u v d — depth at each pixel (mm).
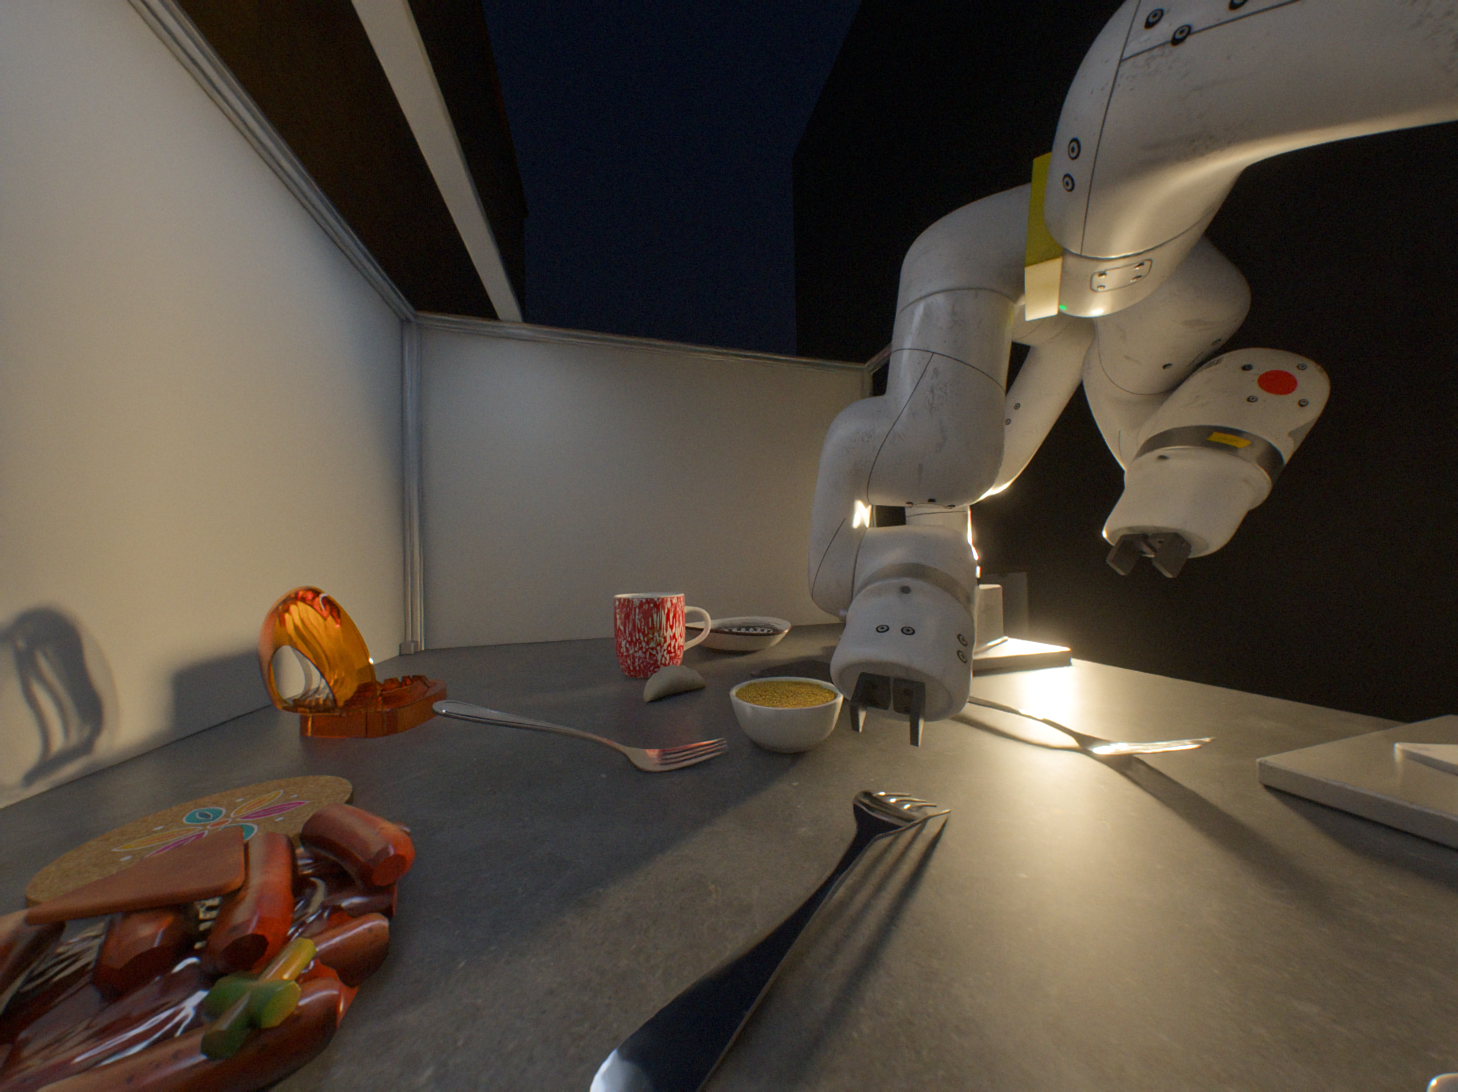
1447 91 130
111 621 284
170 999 106
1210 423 297
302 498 459
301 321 462
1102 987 121
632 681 466
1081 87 180
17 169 243
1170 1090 97
